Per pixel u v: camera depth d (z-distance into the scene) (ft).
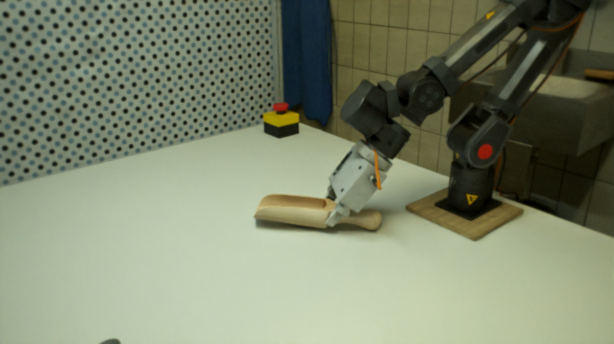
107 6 3.502
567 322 2.102
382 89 2.696
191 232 2.830
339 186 2.740
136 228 2.875
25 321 2.129
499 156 3.036
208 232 2.829
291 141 4.230
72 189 3.373
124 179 3.522
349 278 2.413
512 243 2.695
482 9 5.954
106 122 3.746
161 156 3.930
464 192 2.873
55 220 2.968
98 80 3.617
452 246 2.673
